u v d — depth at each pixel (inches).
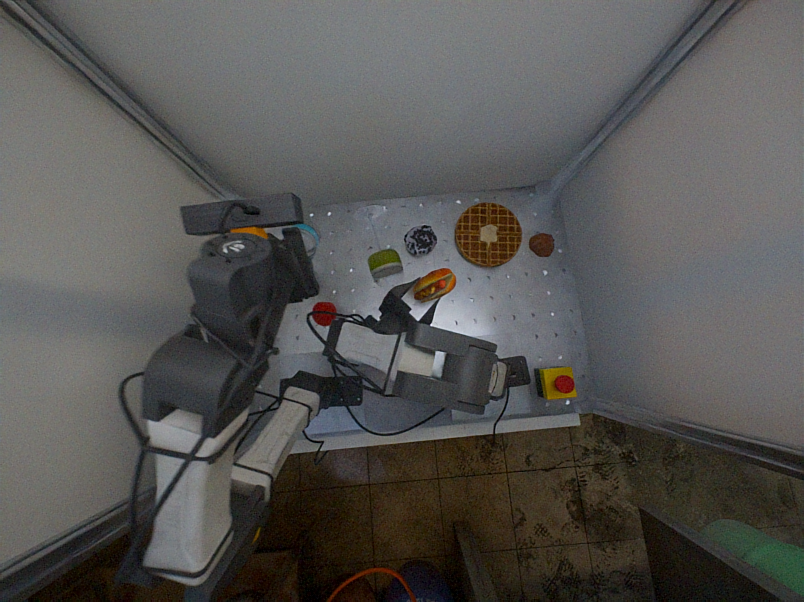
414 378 13.97
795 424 14.60
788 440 14.93
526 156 27.65
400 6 14.69
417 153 25.75
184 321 21.65
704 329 18.51
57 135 14.39
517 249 31.26
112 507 14.97
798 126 13.51
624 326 25.07
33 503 12.18
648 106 20.91
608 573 54.90
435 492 57.17
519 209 32.64
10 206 12.35
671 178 19.72
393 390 14.35
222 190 26.32
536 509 56.60
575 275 31.21
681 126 18.74
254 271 10.44
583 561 55.22
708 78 16.97
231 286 9.83
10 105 12.68
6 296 11.95
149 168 19.78
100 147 16.51
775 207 14.57
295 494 57.29
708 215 17.65
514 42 17.00
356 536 56.11
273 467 17.69
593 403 28.29
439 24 15.67
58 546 11.91
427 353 15.83
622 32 17.03
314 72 17.63
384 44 16.42
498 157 27.39
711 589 43.55
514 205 32.72
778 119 14.16
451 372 15.05
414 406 29.58
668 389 21.45
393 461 58.07
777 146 14.29
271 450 18.39
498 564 55.24
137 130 19.11
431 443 58.52
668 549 50.44
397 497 57.09
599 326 28.21
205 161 24.00
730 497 56.70
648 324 22.63
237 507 15.14
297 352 30.46
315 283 16.74
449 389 14.28
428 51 17.04
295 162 25.39
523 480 57.39
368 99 19.84
